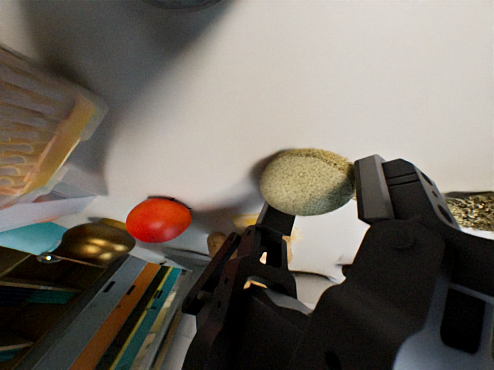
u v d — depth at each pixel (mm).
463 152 68
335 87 58
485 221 69
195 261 342
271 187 65
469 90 52
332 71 54
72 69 70
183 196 144
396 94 56
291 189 58
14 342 865
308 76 56
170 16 50
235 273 58
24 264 1062
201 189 129
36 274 1119
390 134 67
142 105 78
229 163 99
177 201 155
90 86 75
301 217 136
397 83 53
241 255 71
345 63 52
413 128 64
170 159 106
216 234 187
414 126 63
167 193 145
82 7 53
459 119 58
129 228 121
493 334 910
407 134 66
